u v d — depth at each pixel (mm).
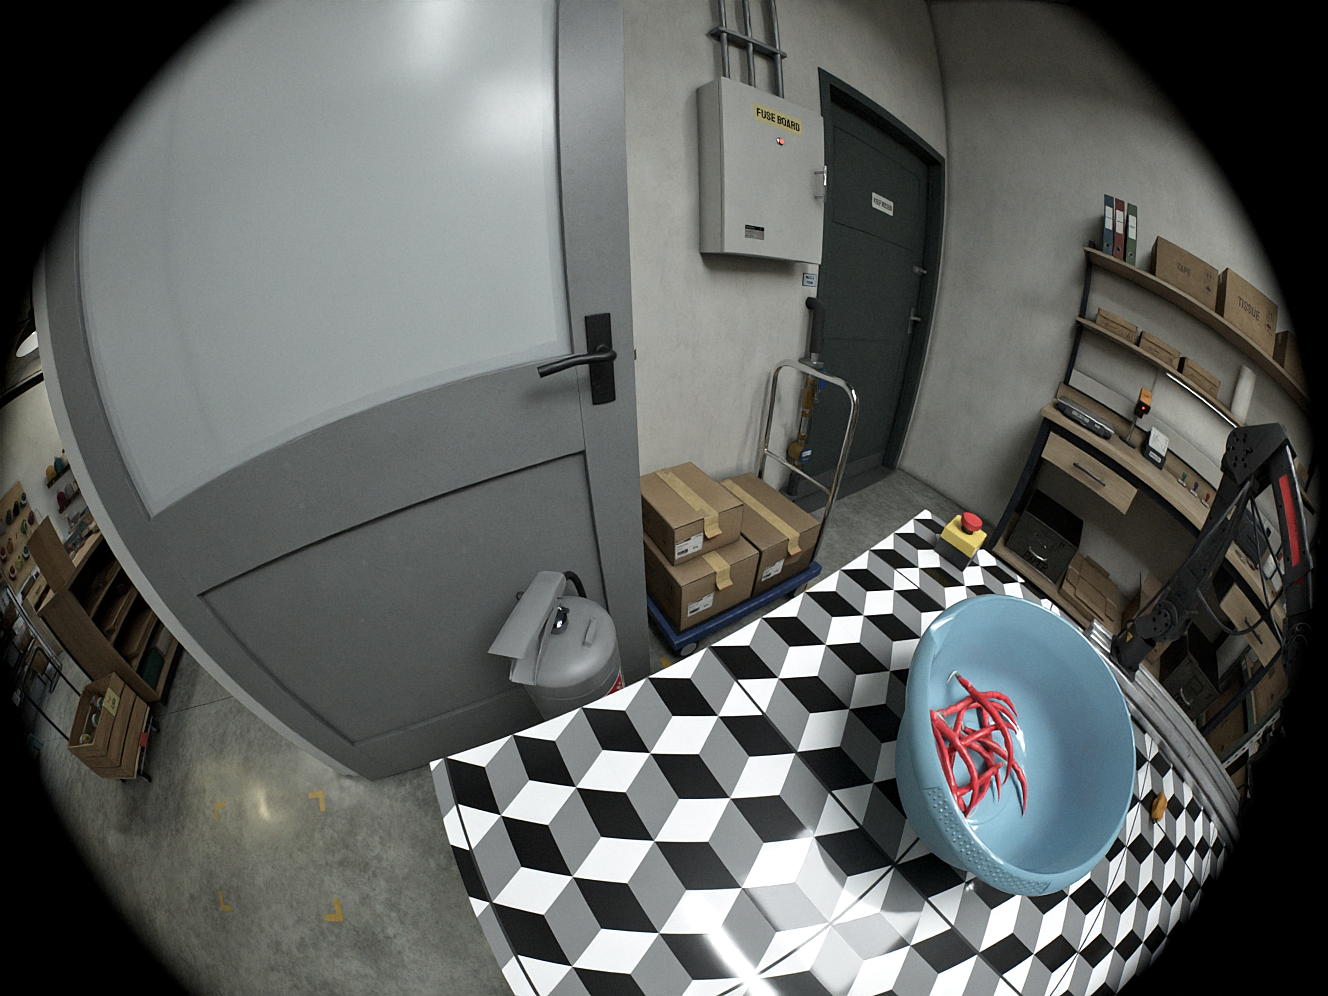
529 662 504
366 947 353
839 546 1688
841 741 324
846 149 949
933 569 512
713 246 888
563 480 682
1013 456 1504
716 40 504
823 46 551
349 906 444
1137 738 167
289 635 503
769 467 1609
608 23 229
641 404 1155
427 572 624
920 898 168
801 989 125
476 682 835
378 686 680
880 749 308
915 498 2000
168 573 284
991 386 1507
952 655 321
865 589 493
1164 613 170
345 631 576
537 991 131
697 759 326
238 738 744
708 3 391
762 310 1159
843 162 985
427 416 484
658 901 212
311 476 418
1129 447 741
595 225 451
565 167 378
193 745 603
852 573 520
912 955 121
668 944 178
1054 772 196
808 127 694
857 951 144
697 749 334
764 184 780
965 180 1039
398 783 826
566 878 227
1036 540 1139
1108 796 100
